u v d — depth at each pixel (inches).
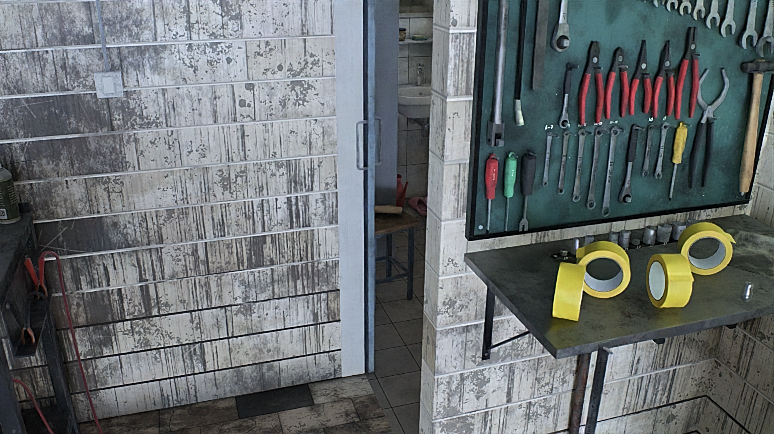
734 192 68.83
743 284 56.54
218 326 101.03
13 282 71.58
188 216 93.19
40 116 82.37
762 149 68.85
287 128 92.90
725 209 70.36
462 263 62.31
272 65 89.03
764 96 65.29
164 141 88.34
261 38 87.27
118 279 93.41
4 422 67.50
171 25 83.25
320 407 104.47
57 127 83.49
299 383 109.50
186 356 101.24
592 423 51.30
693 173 64.90
